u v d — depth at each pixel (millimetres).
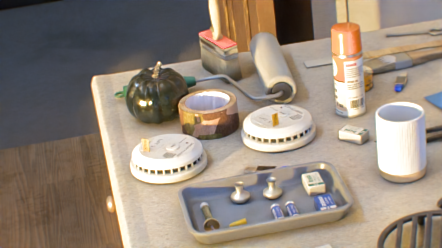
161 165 1893
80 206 3743
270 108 2029
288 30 3715
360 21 3361
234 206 1808
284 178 1853
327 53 2313
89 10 5376
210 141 2023
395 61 2200
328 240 1699
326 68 2248
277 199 1813
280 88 2101
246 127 1985
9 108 4487
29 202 3802
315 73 2233
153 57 4790
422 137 1801
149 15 5233
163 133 2071
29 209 3761
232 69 2224
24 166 4036
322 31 3342
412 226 1675
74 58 4872
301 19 3478
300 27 3514
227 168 1929
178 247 1726
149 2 5386
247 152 1972
